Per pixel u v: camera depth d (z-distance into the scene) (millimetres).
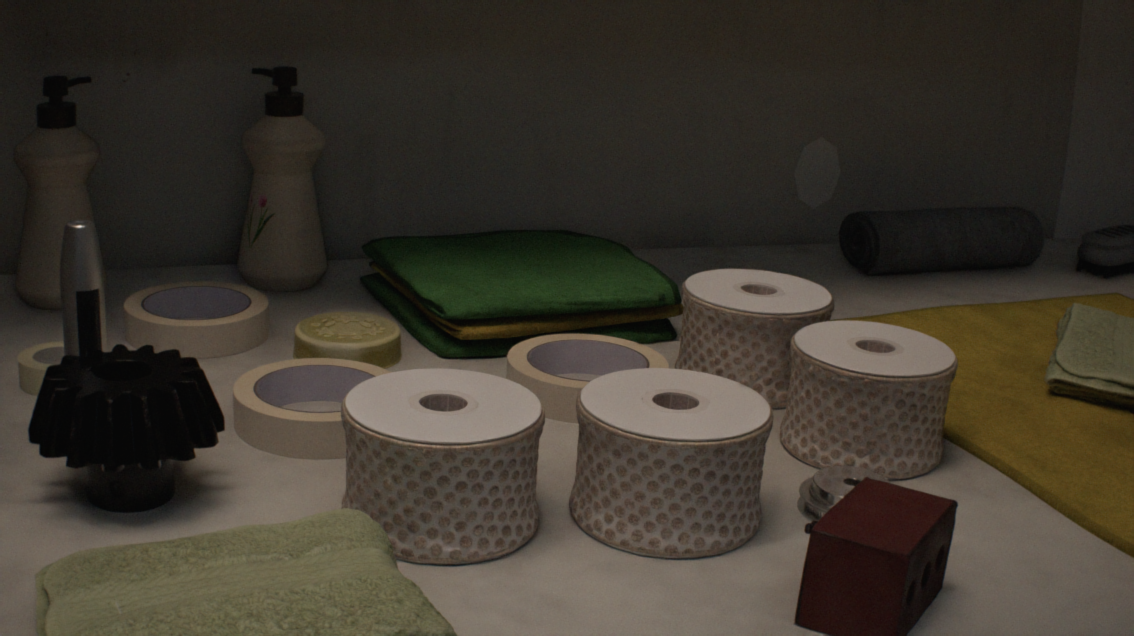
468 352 960
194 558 601
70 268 744
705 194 1282
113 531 681
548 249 1089
